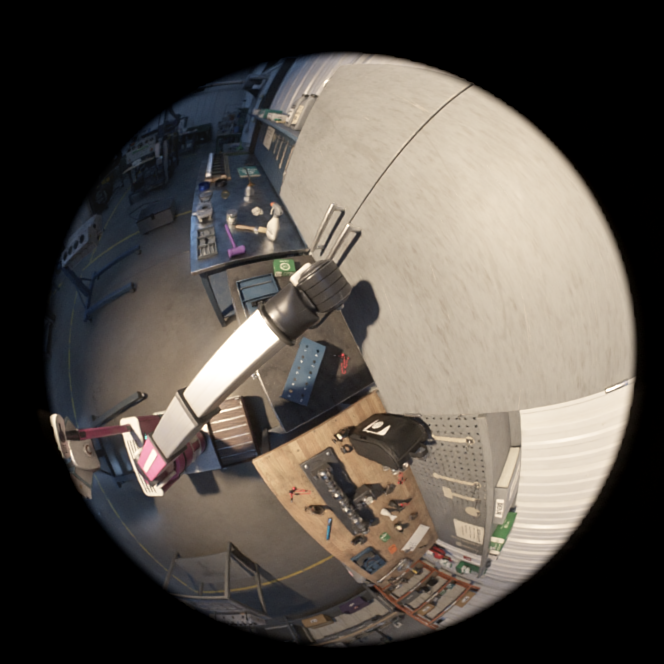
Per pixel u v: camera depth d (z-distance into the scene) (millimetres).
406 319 297
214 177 809
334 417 810
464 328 211
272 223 794
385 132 133
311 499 631
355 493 700
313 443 724
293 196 428
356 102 101
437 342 259
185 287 1334
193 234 683
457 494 587
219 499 976
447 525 688
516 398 160
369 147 174
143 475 270
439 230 182
